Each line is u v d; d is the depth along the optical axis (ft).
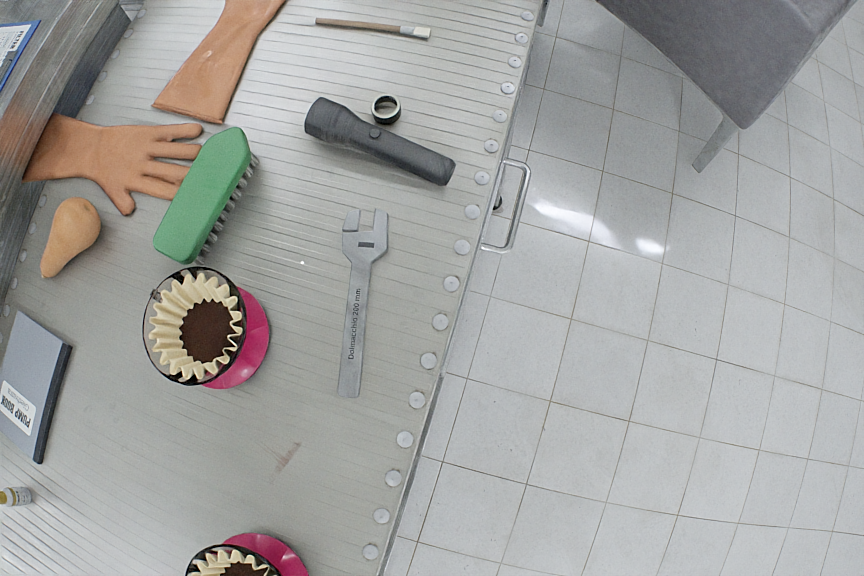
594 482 4.109
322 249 1.966
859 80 4.978
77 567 1.684
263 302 1.926
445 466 4.199
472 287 4.531
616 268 4.519
